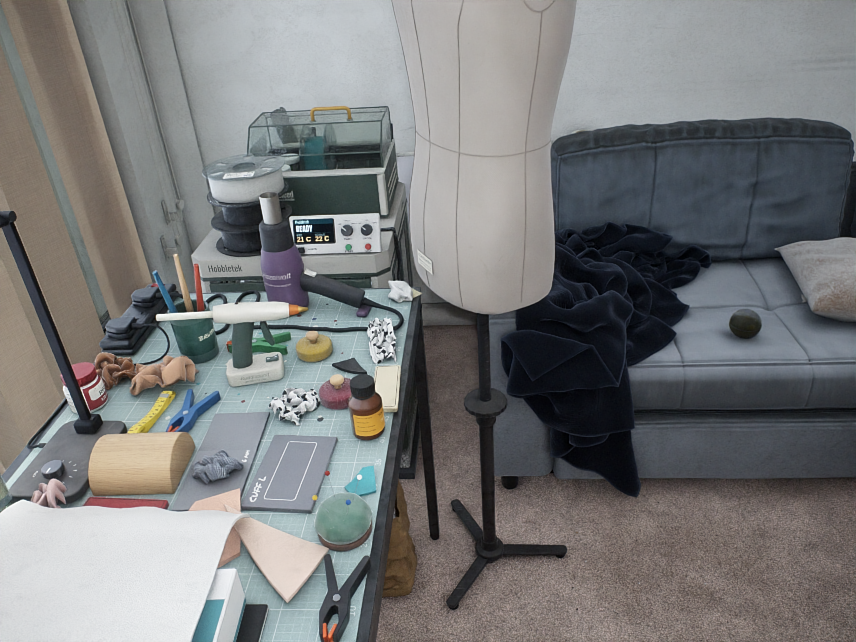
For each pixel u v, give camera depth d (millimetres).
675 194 2054
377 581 859
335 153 1834
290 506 959
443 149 1181
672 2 2149
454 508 1927
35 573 762
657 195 2064
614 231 2089
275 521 948
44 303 999
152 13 2244
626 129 2086
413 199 1312
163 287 1211
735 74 2244
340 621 790
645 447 1828
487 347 1470
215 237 1855
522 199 1164
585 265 1883
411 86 1229
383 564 926
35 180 1569
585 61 2252
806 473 1840
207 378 1248
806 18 2149
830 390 1727
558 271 1791
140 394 1220
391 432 1094
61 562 781
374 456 1045
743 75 2245
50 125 1666
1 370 1478
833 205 2048
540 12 994
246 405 1173
